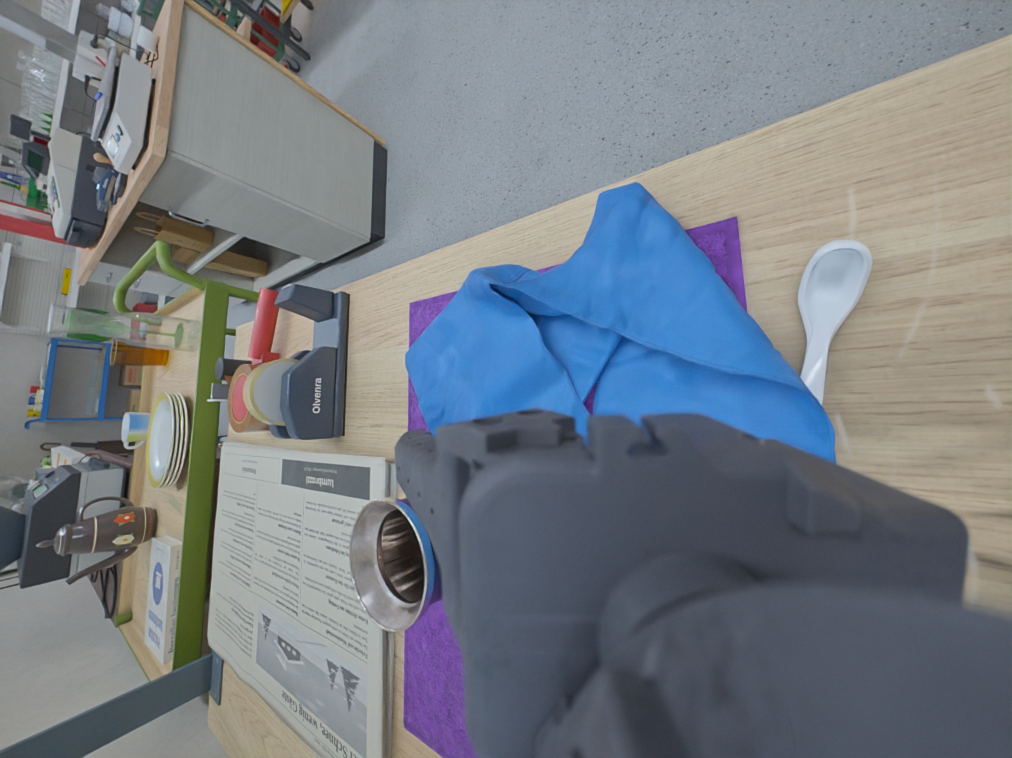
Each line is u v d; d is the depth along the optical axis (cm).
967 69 17.7
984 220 16.9
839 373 19.4
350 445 45.3
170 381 89.5
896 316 18.4
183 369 83.9
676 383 23.4
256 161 141.0
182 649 64.3
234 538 59.4
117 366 412.3
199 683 61.3
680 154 107.3
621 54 121.5
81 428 385.7
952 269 17.4
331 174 167.8
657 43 114.6
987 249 16.8
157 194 140.0
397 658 37.0
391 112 198.8
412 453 9.3
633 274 24.5
